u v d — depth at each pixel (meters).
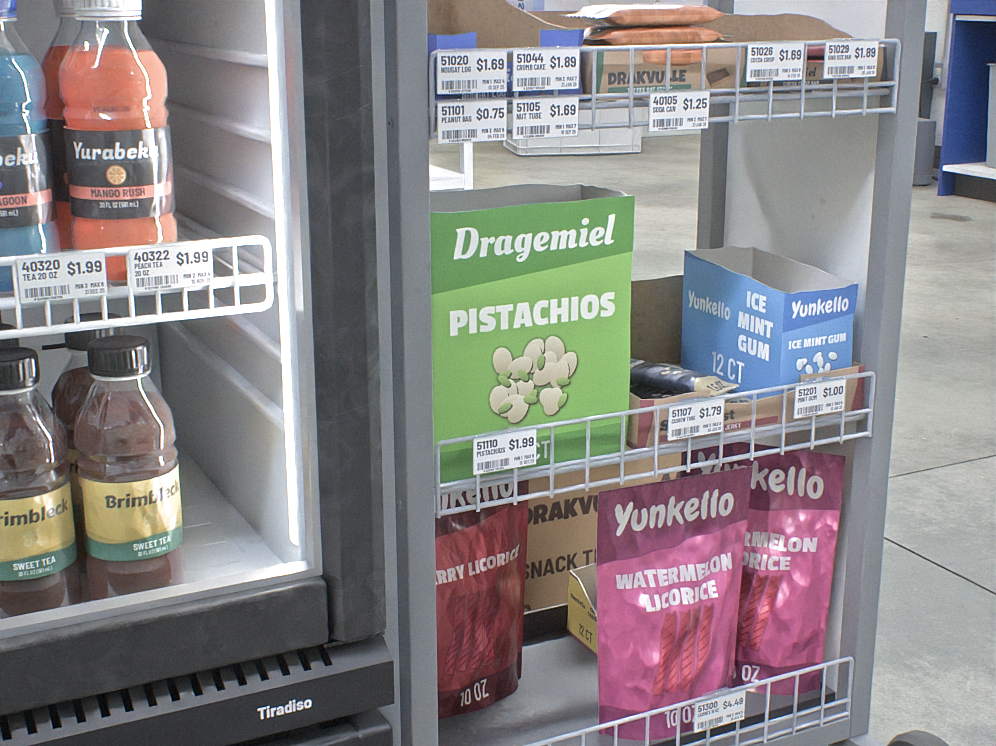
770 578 1.374
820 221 1.359
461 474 1.122
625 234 1.137
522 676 1.431
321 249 0.931
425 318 1.057
